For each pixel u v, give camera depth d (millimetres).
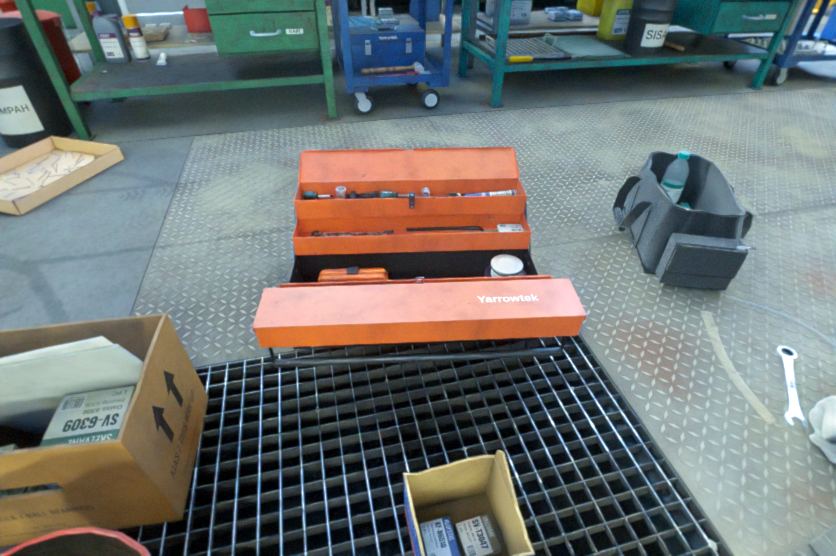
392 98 2413
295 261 1090
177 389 789
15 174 1692
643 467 838
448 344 1065
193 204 1546
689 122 2202
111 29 2093
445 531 704
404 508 757
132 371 706
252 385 989
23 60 1750
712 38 2773
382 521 1336
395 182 1187
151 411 686
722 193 1292
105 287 1203
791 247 1384
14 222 1447
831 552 615
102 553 485
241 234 1403
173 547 1160
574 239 1403
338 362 908
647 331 1100
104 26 2081
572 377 1006
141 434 648
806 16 2403
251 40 1885
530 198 1598
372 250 1104
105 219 1464
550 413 930
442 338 810
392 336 798
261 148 1902
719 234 1151
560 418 1263
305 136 2008
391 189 1199
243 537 1295
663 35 2376
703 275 1170
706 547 722
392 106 2315
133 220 1461
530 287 849
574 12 3055
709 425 899
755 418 911
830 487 799
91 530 456
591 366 1012
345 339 796
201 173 1725
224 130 2053
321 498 1386
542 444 867
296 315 785
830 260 1334
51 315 1118
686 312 1152
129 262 1288
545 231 1435
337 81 2642
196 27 2672
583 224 1471
